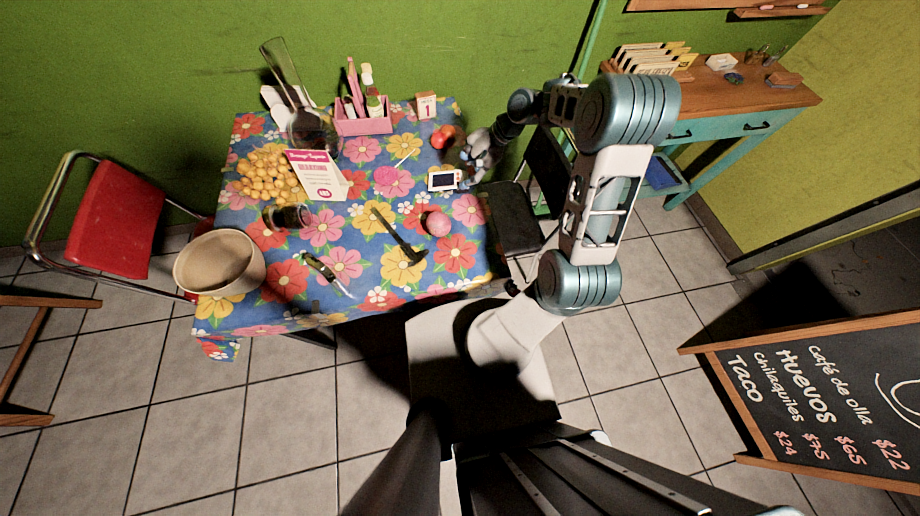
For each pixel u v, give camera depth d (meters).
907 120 1.018
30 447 1.085
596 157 0.351
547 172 0.972
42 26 0.718
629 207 0.388
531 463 0.353
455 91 1.121
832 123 1.195
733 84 1.110
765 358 1.099
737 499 0.199
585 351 1.384
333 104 1.063
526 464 0.353
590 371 1.343
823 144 1.230
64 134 0.959
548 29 0.983
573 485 0.263
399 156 0.890
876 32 1.050
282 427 1.165
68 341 1.260
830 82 1.181
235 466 1.098
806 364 0.996
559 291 0.437
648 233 1.734
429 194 0.829
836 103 1.174
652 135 0.329
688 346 1.428
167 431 1.135
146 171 1.151
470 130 1.315
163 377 1.220
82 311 1.321
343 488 1.089
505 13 0.911
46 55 0.769
